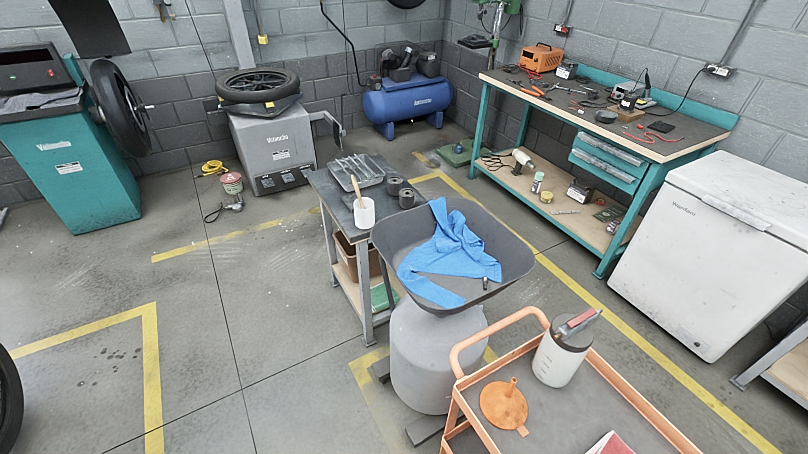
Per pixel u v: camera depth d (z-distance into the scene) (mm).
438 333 1278
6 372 1607
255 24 2954
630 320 2086
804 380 1624
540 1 2723
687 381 1811
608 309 2143
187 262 2388
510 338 1985
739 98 1894
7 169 2707
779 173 1715
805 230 1395
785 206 1513
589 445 859
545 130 3048
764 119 1834
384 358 1738
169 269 2338
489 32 3125
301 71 3338
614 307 2155
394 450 1557
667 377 1826
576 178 2644
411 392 1410
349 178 1719
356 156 1782
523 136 3230
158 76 2837
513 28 3015
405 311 1358
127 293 2185
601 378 986
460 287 1136
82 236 2567
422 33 3707
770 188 1615
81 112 2208
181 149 3216
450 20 3667
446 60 3914
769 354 1636
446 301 1090
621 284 2144
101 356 1871
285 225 2689
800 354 1723
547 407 925
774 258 1477
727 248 1611
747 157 1939
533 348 1053
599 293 2235
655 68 2191
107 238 2554
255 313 2087
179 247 2495
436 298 1098
